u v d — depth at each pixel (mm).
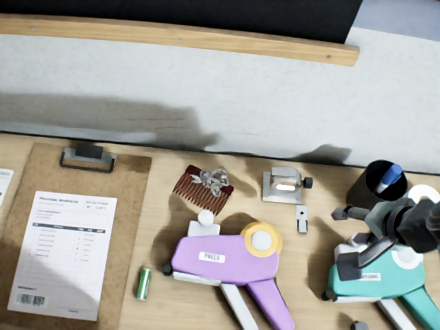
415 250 399
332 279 644
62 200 698
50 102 687
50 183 713
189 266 629
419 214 387
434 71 553
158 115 703
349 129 699
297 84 606
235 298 619
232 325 626
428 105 622
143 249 674
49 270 637
